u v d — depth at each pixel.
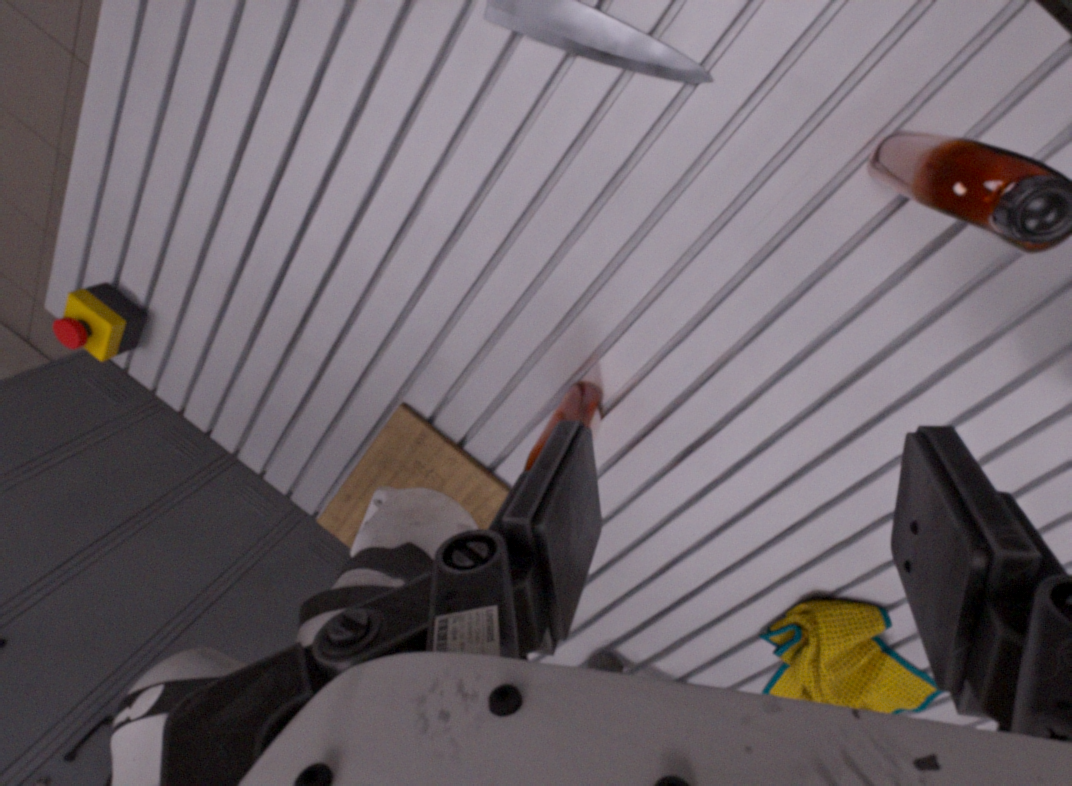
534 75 0.521
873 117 0.465
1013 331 0.503
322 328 0.711
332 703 0.065
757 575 0.690
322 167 0.617
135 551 1.637
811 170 0.493
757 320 0.560
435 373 0.693
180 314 0.773
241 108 0.614
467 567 0.095
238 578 1.752
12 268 2.017
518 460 0.715
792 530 0.656
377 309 0.676
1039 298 0.488
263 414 0.804
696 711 0.058
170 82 0.630
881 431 0.573
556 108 0.527
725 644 0.752
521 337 0.640
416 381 0.706
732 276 0.549
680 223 0.541
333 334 0.710
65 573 1.508
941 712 0.703
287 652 0.092
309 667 0.091
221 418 0.832
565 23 0.488
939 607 0.093
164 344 0.799
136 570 1.607
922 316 0.518
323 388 0.753
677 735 0.055
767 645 0.733
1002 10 0.417
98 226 0.740
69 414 1.783
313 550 1.952
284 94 0.594
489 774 0.053
